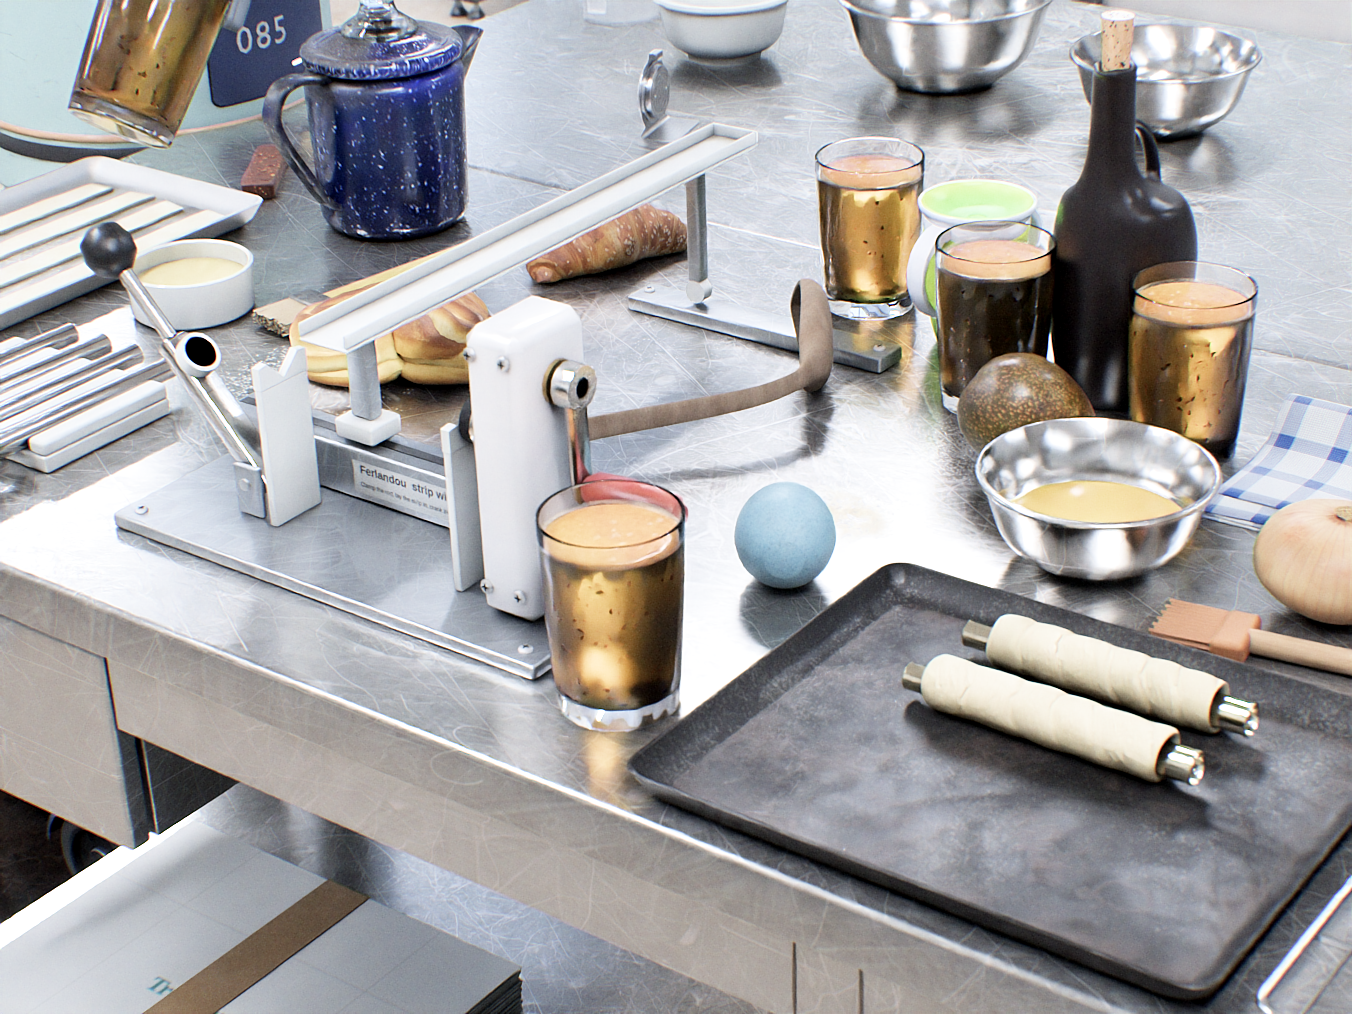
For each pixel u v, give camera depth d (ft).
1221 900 3.790
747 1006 6.967
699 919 4.105
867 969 3.873
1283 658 4.410
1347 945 3.602
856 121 7.160
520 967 6.869
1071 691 4.340
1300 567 4.437
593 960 7.177
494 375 4.344
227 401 5.006
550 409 4.413
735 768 4.160
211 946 7.002
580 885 4.258
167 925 7.097
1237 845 3.916
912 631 4.543
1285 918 3.766
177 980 6.871
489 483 4.463
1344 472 5.017
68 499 5.171
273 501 4.928
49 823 8.489
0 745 5.240
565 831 4.186
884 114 7.207
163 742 4.863
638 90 7.036
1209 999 3.602
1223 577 4.708
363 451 4.987
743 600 4.693
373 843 7.738
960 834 3.968
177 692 4.765
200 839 7.474
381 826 4.538
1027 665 4.336
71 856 8.531
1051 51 7.691
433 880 7.553
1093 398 5.353
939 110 7.222
